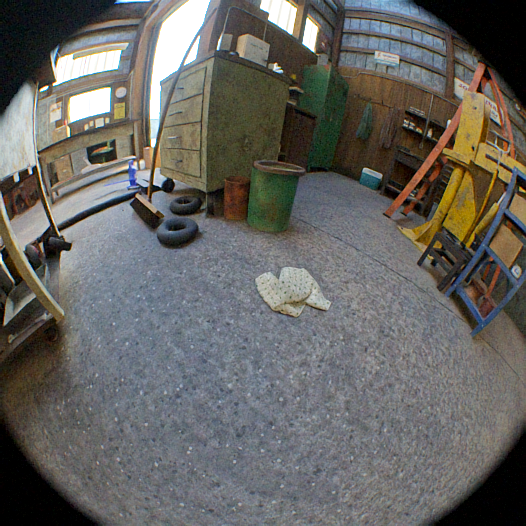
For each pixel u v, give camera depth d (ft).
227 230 3.146
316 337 1.792
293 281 2.069
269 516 0.455
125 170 7.219
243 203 3.305
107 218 3.144
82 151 6.264
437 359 1.556
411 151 6.929
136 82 5.726
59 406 0.600
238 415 1.147
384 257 3.236
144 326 1.585
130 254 2.359
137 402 1.024
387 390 1.335
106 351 1.261
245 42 2.706
